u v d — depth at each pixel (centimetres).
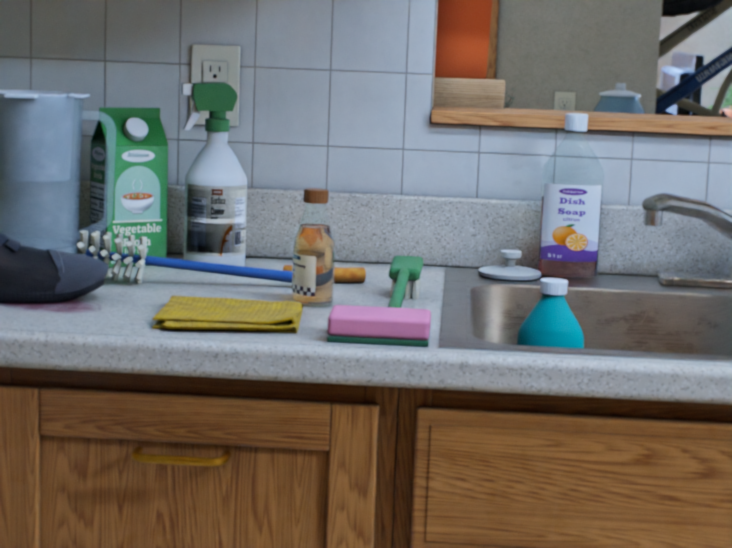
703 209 205.7
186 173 227.9
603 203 224.9
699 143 222.7
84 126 227.8
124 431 170.8
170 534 173.2
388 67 223.8
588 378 165.2
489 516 169.6
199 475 171.9
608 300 210.8
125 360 168.0
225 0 223.7
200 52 224.6
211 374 167.8
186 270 214.6
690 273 219.5
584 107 525.4
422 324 169.0
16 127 204.0
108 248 200.7
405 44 223.1
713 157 222.9
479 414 168.2
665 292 210.5
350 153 226.0
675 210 202.3
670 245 223.9
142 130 213.6
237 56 224.3
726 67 543.9
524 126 222.7
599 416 168.3
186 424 170.3
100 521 173.4
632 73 522.7
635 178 224.0
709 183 223.5
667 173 223.6
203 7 224.1
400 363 166.2
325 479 171.1
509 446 168.3
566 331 199.1
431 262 226.4
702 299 210.0
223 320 173.9
